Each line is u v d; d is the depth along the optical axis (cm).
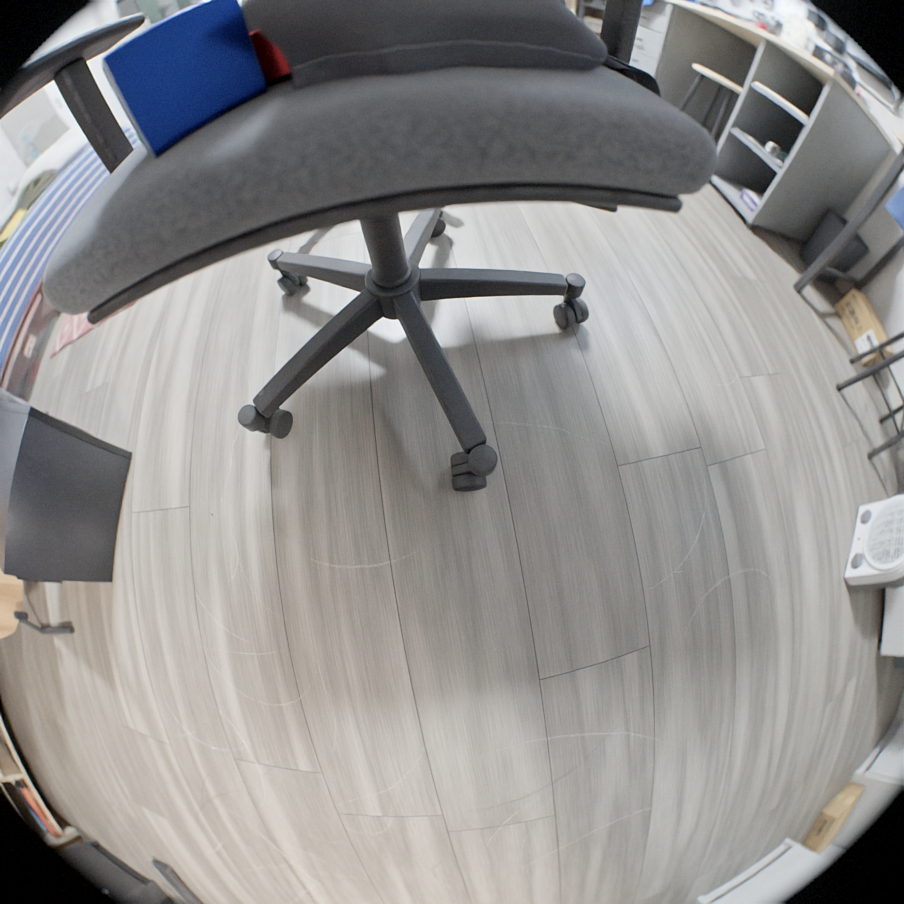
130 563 48.8
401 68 11.1
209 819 30.0
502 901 24.2
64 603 44.4
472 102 10.7
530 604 47.1
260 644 45.3
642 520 50.1
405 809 35.6
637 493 51.5
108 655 41.8
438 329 61.3
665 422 55.0
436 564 49.3
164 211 11.2
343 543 50.5
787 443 52.8
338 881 26.5
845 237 39.1
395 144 11.9
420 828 34.0
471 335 60.8
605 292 63.8
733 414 55.1
